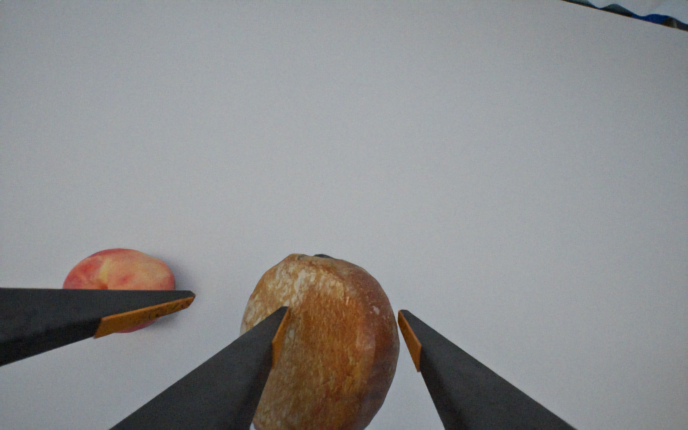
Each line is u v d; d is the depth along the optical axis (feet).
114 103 1.357
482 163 1.380
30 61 1.409
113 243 1.132
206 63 1.479
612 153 1.454
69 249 1.113
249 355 0.316
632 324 1.160
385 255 1.190
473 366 0.311
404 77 1.537
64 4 1.554
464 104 1.500
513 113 1.501
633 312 1.177
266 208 1.226
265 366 0.321
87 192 1.197
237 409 0.238
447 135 1.424
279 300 0.507
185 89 1.413
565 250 1.252
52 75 1.389
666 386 1.087
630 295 1.201
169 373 0.992
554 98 1.558
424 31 1.671
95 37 1.489
